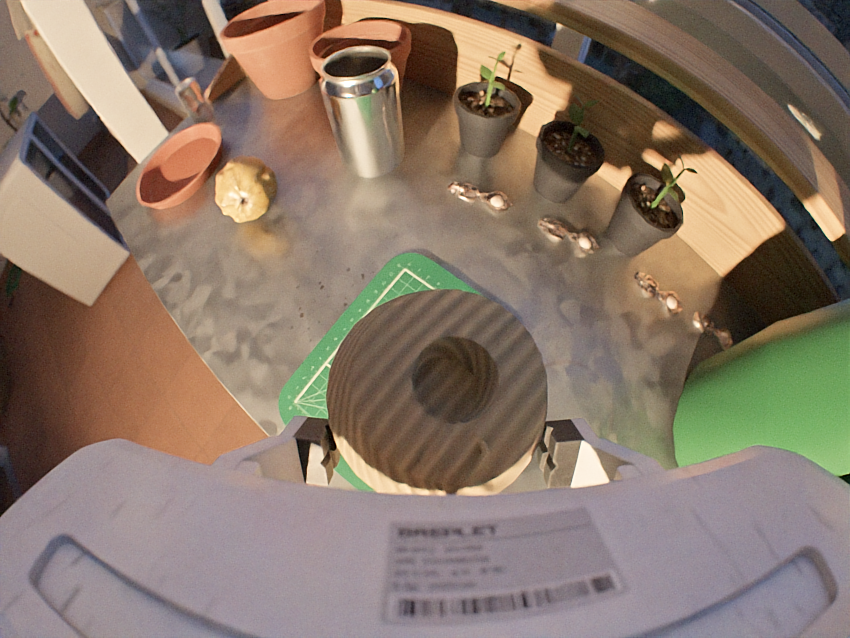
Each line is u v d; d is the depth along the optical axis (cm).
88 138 162.8
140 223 32.6
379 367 9.0
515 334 10.0
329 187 32.3
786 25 9.4
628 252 28.8
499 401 9.0
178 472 5.8
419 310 9.9
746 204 20.7
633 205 23.8
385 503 5.8
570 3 14.9
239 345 27.4
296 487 6.2
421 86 37.6
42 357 115.1
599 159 25.5
